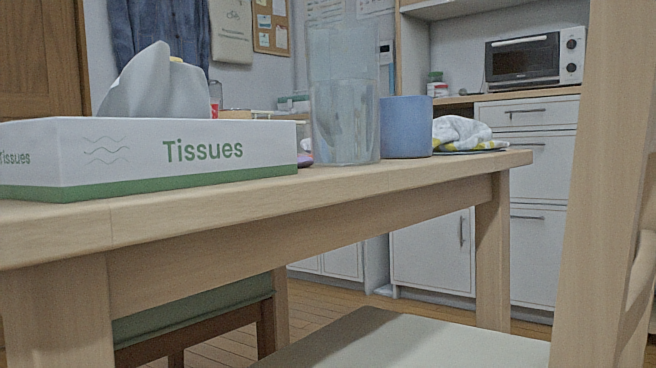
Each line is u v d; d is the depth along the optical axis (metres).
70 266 0.316
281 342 1.317
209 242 0.418
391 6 2.609
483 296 0.942
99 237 0.293
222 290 1.007
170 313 0.919
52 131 0.301
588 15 2.039
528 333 1.844
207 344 1.856
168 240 0.388
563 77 1.836
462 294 2.065
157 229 0.323
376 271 2.412
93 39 2.107
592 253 0.276
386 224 0.633
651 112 0.268
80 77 2.090
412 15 2.311
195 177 0.384
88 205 0.292
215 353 1.774
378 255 2.422
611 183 0.267
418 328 0.740
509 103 1.874
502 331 0.929
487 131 0.879
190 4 2.388
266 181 0.416
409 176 0.574
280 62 2.977
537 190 1.841
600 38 0.264
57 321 0.310
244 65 2.759
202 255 0.413
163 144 0.359
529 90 1.828
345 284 2.491
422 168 0.598
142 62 0.390
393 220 0.646
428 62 2.468
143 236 0.315
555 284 1.833
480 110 1.945
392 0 2.602
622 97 0.260
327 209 0.540
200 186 0.389
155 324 0.898
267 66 2.895
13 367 0.325
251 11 2.708
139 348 0.894
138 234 0.313
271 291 1.112
